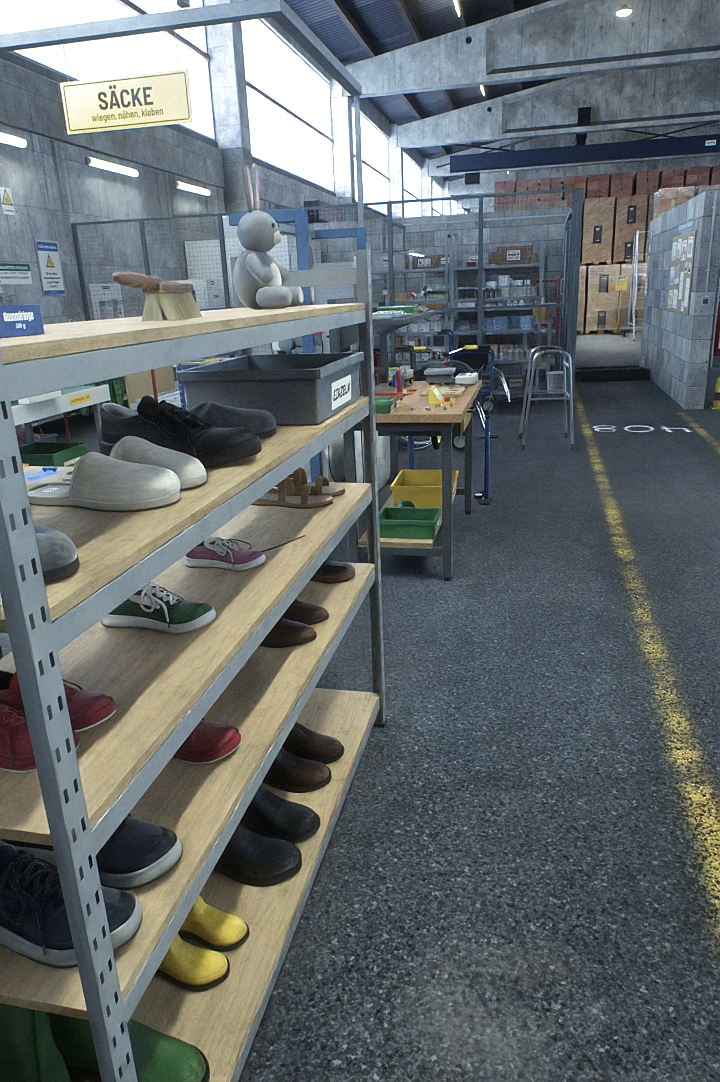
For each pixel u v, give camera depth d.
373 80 20.824
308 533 1.839
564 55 19.778
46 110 9.041
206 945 1.563
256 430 1.613
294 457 1.542
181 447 1.375
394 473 4.877
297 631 1.842
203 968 1.474
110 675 1.184
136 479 1.109
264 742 1.453
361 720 2.366
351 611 2.080
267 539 1.807
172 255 12.318
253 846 1.747
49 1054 1.138
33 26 8.989
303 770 2.047
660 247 10.422
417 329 9.241
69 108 3.312
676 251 9.081
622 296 19.965
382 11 18.410
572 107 27.550
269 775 2.059
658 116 27.041
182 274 12.683
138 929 1.009
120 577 0.904
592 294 20.092
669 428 7.328
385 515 4.035
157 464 1.213
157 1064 1.271
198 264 12.706
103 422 1.430
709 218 7.710
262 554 1.614
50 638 0.757
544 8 19.422
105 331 0.924
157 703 1.096
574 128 27.618
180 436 1.377
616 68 19.529
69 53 9.681
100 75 10.367
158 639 1.302
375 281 14.141
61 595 0.806
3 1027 1.085
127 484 1.106
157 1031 1.330
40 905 0.996
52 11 9.322
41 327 0.930
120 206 10.756
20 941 0.994
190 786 1.332
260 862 1.724
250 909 1.657
